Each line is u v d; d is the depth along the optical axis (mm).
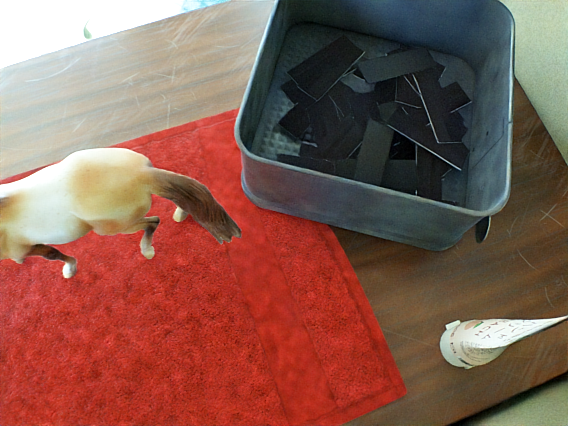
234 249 380
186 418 334
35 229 270
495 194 325
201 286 369
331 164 359
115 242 381
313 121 367
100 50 458
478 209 352
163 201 395
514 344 357
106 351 350
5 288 367
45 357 348
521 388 345
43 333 354
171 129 420
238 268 374
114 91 440
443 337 352
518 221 394
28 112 432
